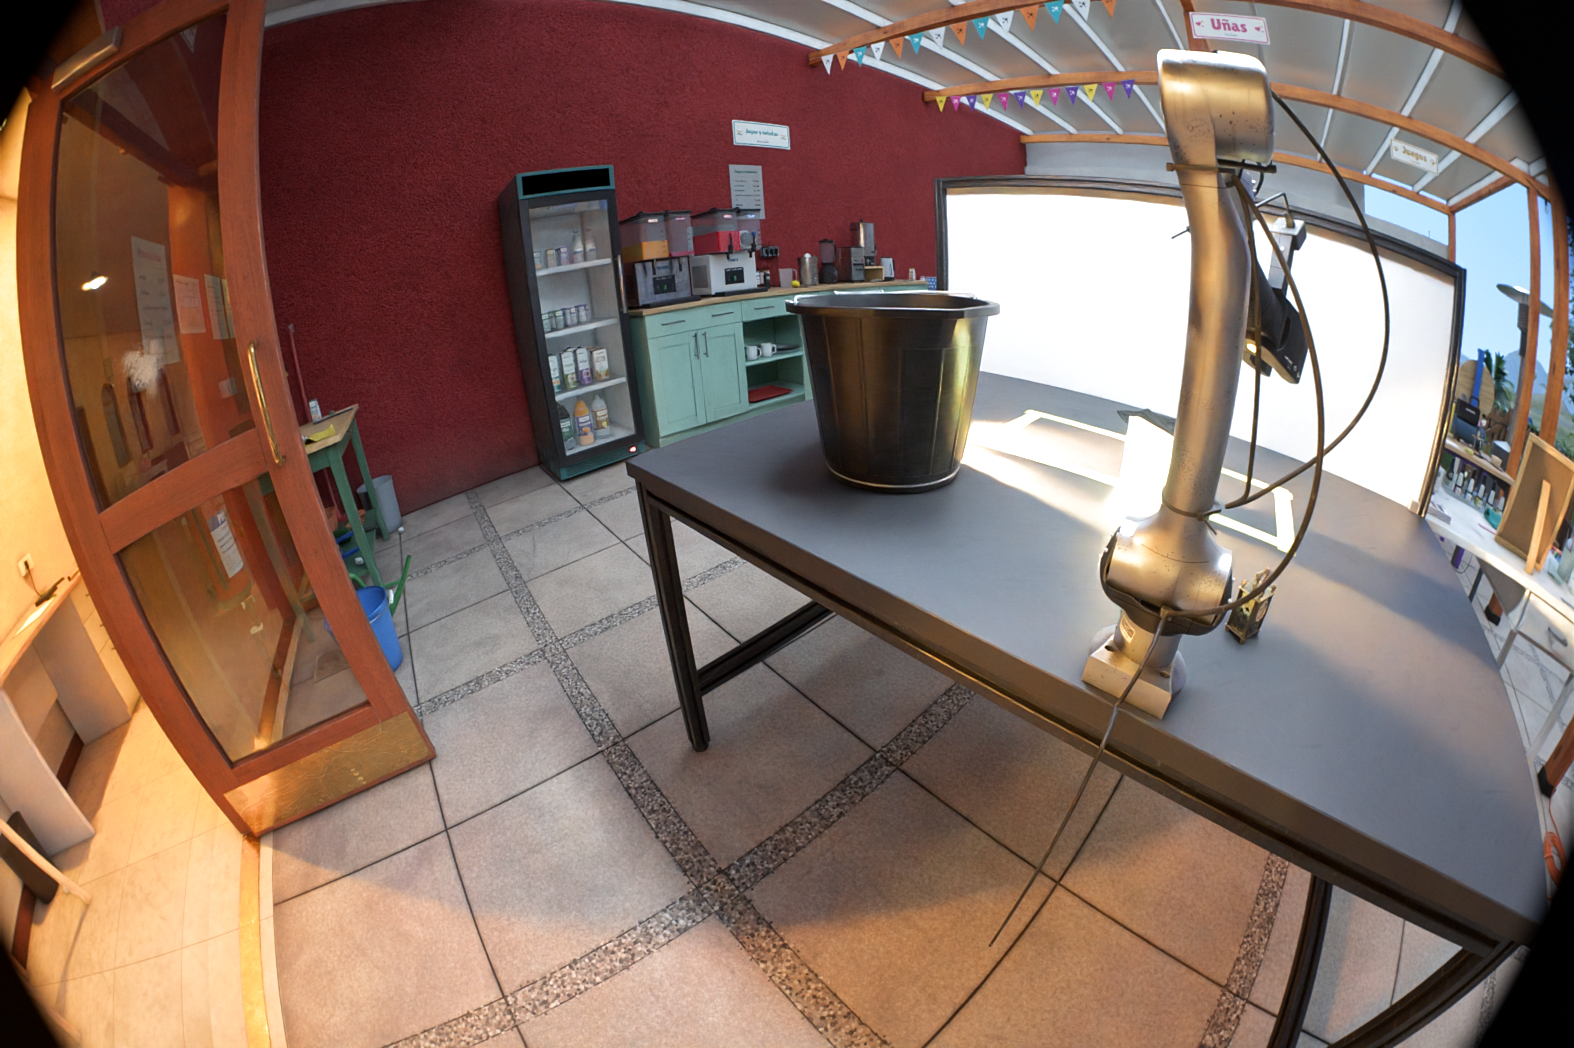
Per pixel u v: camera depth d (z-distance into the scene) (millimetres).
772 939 891
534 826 1133
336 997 621
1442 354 414
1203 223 213
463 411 3054
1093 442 943
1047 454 893
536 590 2098
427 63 2001
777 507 771
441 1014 672
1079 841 969
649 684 1589
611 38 2642
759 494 816
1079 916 812
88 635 947
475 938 848
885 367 672
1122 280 1079
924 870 992
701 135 3375
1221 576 315
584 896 975
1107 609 498
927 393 686
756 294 3522
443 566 2340
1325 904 439
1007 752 1238
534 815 1163
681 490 864
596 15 2494
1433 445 490
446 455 3066
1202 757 319
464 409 3054
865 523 709
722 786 1246
